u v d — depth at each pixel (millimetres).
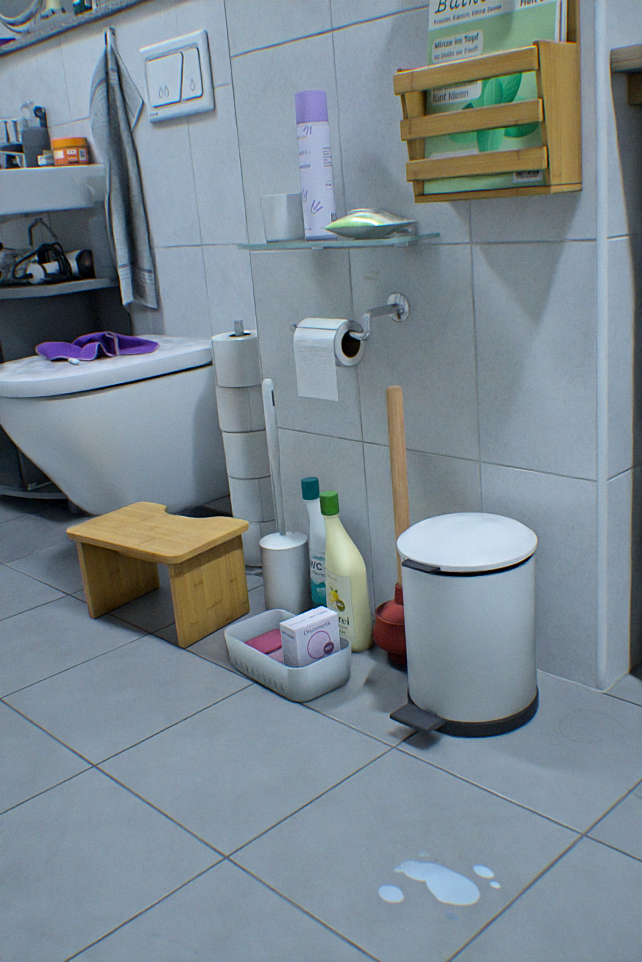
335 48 1464
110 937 1013
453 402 1478
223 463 2178
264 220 1569
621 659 1443
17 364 2040
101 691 1549
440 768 1265
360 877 1073
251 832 1167
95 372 1867
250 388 1892
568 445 1346
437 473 1541
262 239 1700
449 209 1388
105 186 2297
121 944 1002
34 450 1956
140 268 2346
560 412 1341
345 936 988
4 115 2693
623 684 1433
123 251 2302
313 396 1538
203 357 2035
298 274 1656
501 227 1332
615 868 1051
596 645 1401
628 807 1151
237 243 2100
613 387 1300
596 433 1308
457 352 1447
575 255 1260
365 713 1416
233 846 1144
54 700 1532
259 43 1579
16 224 2805
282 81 1563
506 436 1421
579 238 1249
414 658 1355
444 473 1530
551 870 1057
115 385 1931
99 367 1901
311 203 1481
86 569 1799
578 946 947
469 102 1254
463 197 1274
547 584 1437
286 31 1528
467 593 1267
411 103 1289
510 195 1221
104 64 2231
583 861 1066
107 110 2237
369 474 1657
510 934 970
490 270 1364
